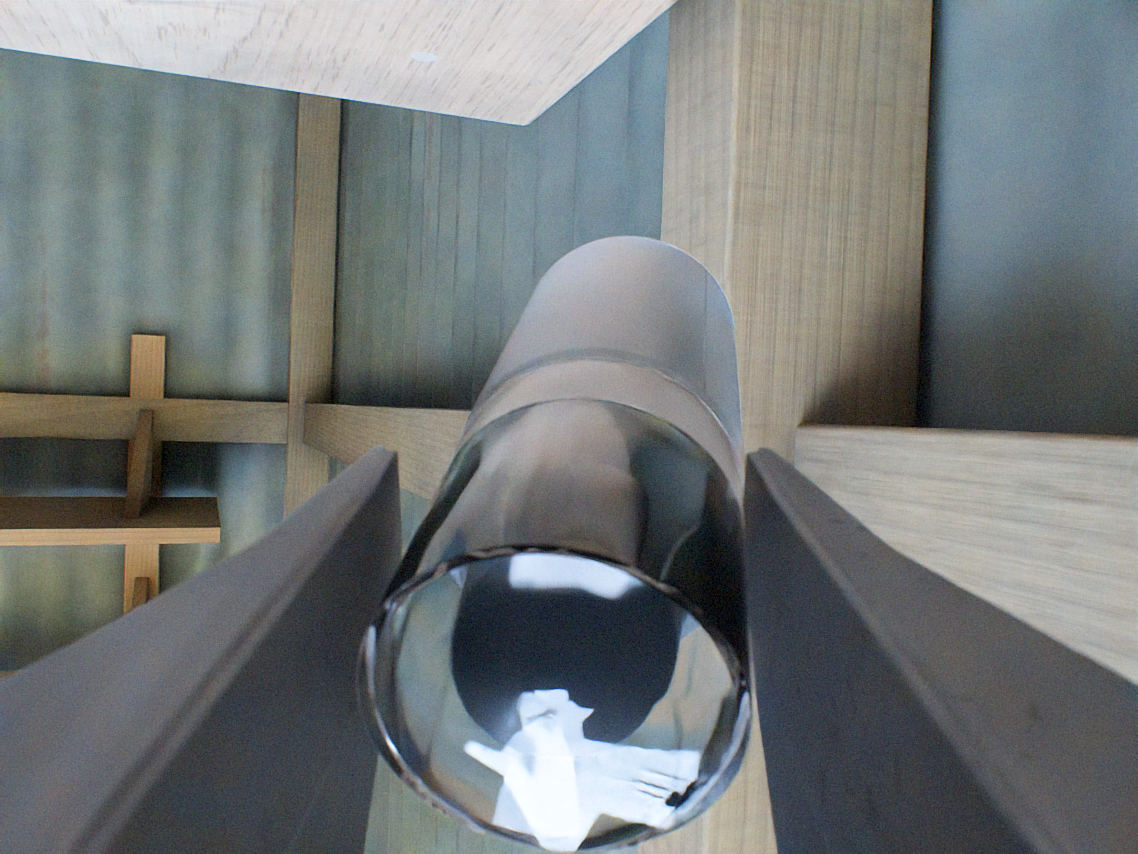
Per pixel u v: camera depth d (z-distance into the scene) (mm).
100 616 1553
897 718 61
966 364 287
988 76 284
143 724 53
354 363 1422
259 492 1636
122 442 1558
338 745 82
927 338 298
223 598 68
